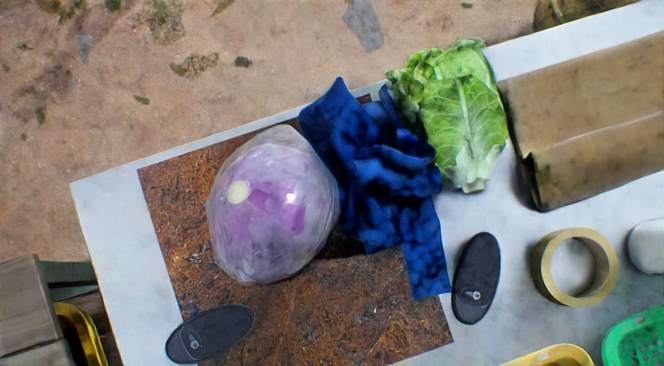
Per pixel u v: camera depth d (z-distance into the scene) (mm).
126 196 976
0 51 1783
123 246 969
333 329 963
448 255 976
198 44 1793
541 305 972
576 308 973
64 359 993
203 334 947
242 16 1802
